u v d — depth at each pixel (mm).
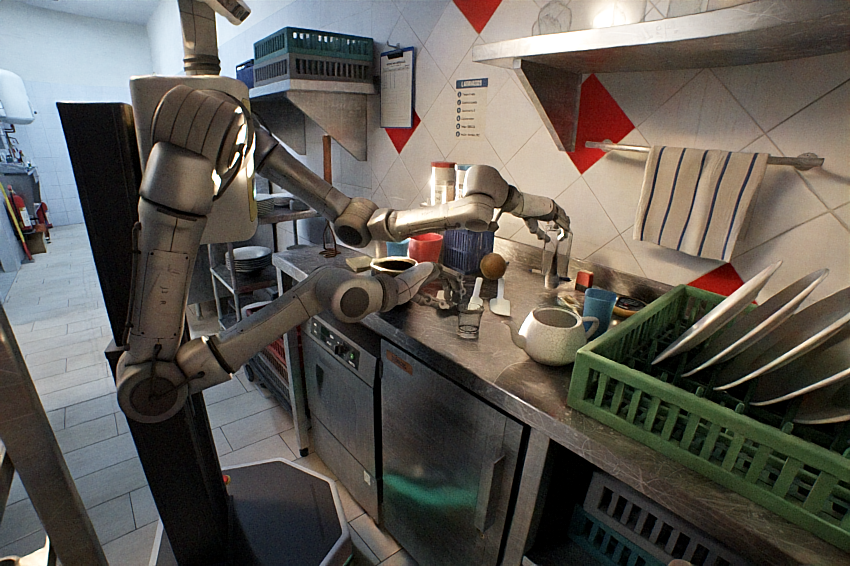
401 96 1663
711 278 948
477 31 1317
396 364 1013
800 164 727
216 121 505
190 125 494
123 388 550
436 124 1567
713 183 836
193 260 577
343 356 1267
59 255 4367
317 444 1646
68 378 2147
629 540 681
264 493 1211
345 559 1087
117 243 670
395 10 1592
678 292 873
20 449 296
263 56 1702
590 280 1104
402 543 1219
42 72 5239
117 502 1421
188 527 902
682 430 565
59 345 2483
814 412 546
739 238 847
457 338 867
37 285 3474
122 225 664
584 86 1089
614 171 1084
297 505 1177
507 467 784
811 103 745
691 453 510
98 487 1478
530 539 754
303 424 1655
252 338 669
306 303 706
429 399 938
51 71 5289
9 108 4627
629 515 676
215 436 1798
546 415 633
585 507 739
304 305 705
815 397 591
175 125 489
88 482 1497
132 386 556
